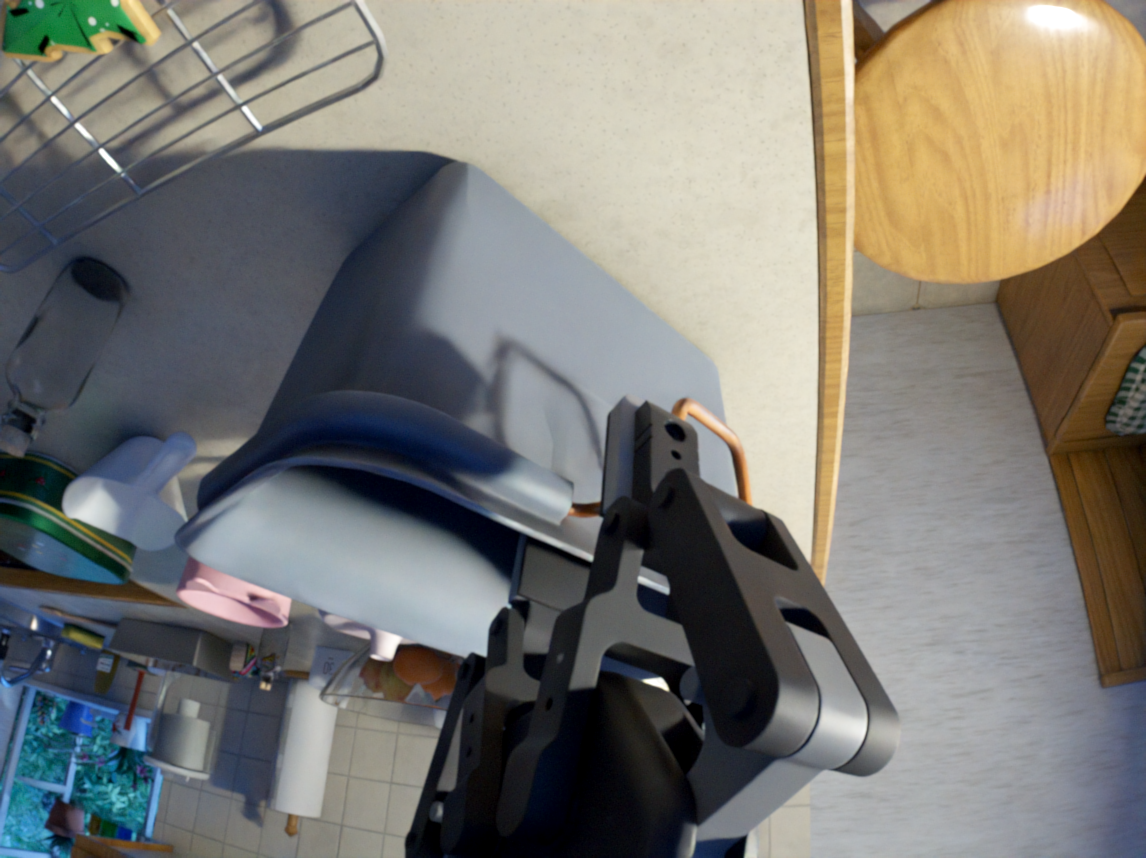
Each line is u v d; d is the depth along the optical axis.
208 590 0.563
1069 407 1.140
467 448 0.156
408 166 0.237
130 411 0.405
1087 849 0.856
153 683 1.568
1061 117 0.463
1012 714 1.034
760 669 0.078
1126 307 0.931
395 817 1.234
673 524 0.114
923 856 0.952
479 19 0.187
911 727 1.084
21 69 0.173
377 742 1.337
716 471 0.276
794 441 0.384
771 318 0.296
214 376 0.363
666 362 0.282
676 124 0.216
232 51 0.193
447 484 0.149
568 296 0.243
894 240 0.604
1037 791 0.945
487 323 0.199
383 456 0.144
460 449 0.155
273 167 0.237
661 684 0.651
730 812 0.082
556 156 0.231
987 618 1.143
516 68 0.201
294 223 0.262
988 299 1.503
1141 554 1.079
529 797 0.096
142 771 1.690
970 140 0.502
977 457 1.322
